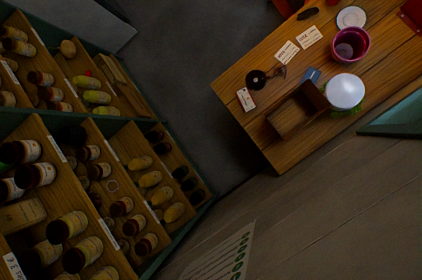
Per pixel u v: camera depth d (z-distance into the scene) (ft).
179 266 2.922
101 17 6.218
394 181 1.346
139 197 3.832
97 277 2.565
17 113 2.985
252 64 3.853
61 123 3.764
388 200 1.223
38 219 2.913
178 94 7.282
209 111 7.041
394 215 1.091
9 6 4.419
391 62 3.389
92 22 6.171
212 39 7.074
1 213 2.637
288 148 3.691
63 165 3.004
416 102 2.573
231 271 1.740
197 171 6.874
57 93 4.054
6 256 1.950
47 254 2.754
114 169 3.951
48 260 2.760
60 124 3.769
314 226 1.510
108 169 3.843
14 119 3.040
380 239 1.016
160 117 7.302
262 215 2.496
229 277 1.672
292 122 3.687
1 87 3.272
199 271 2.224
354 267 0.973
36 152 2.969
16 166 3.177
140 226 3.573
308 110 3.636
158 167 5.186
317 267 1.129
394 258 0.885
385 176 1.464
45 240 2.910
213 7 7.092
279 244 1.618
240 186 6.020
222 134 6.934
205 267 2.211
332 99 2.773
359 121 3.344
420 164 1.326
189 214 4.996
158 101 7.432
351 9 3.486
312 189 2.161
